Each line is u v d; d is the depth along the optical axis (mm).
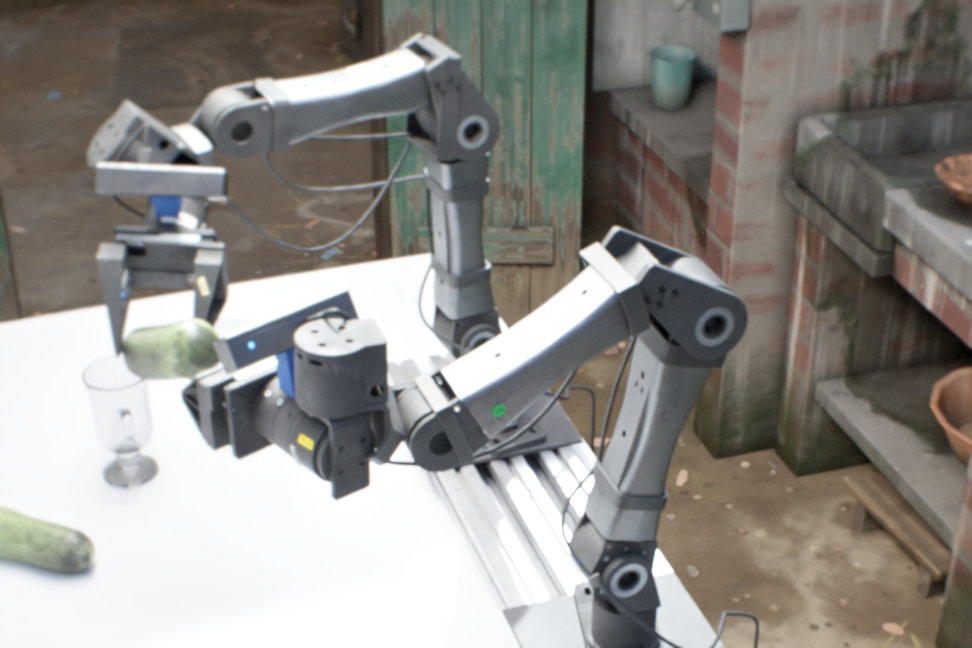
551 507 1815
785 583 3227
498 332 1859
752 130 3136
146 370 1520
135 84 5352
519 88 3620
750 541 3338
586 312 1350
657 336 1412
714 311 1381
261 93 1631
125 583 1747
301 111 1602
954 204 2815
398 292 2301
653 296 1347
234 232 4437
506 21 3527
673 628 1641
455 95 1666
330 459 1324
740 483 3506
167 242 1539
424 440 1350
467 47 3560
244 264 4282
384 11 3507
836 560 3293
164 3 6083
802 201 3159
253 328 1300
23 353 2143
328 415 1298
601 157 3990
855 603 3181
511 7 3508
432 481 1921
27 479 1902
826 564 3281
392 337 2196
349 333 1298
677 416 1444
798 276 3329
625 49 3840
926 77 3211
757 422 3559
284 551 1803
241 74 5429
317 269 4265
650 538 1513
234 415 1359
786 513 3421
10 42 5727
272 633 1688
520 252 3837
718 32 3903
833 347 3360
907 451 3189
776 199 3248
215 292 1576
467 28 3534
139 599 1726
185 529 1830
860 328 3358
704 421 3588
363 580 1765
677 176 3669
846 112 3152
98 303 4095
